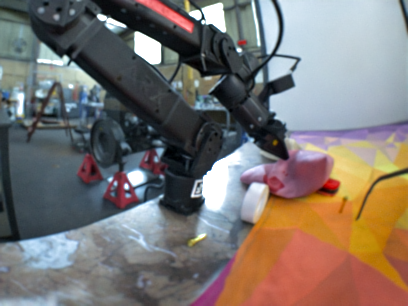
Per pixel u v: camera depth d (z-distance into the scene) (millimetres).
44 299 65
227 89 291
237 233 156
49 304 61
